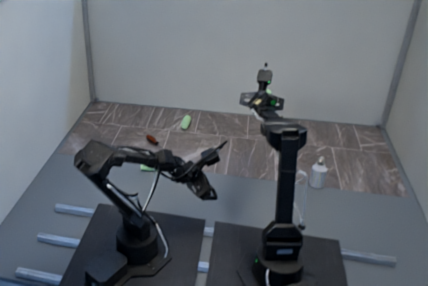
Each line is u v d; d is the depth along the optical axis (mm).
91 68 2233
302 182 1659
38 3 1653
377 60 1850
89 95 2302
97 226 1467
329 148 1846
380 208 1517
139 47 2121
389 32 1786
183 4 1963
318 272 1261
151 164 1219
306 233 1432
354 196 1578
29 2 1586
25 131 1650
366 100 1943
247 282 1232
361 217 1484
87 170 1090
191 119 2113
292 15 1858
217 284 1241
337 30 1837
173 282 1254
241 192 1626
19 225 1527
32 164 1733
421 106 1589
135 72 2192
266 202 1571
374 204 1536
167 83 2172
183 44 2053
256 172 1726
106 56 2194
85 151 1110
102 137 2007
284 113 2078
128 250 1283
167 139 1967
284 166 1128
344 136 1921
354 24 1808
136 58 2154
